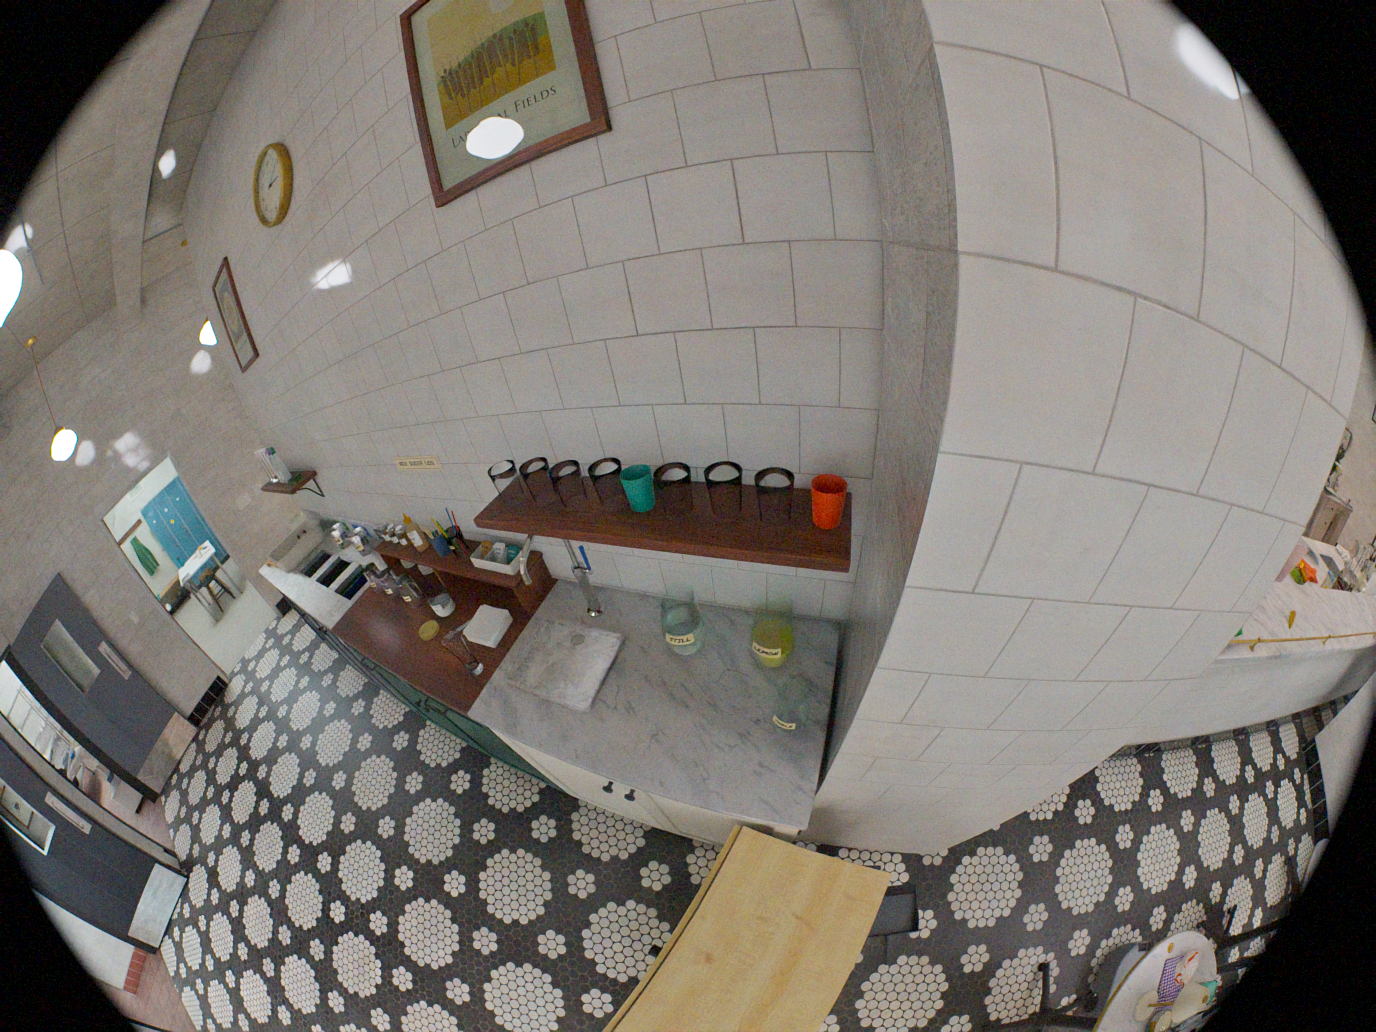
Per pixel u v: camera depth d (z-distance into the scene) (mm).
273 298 1022
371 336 995
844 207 486
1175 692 276
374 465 1450
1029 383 214
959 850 1066
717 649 1094
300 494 2120
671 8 301
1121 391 174
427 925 1074
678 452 918
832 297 594
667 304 704
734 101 415
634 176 552
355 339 1025
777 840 798
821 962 528
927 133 170
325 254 826
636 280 690
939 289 242
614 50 380
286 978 570
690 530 810
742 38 325
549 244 684
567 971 962
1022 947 606
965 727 492
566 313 779
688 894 1211
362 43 324
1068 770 484
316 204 702
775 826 783
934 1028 491
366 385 1149
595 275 705
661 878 1279
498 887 1265
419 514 1542
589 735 945
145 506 2879
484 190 626
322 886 1118
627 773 853
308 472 1775
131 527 2757
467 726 1360
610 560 1257
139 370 1263
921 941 825
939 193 190
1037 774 522
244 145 516
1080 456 222
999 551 307
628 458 978
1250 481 112
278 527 2948
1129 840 668
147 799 1085
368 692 2200
